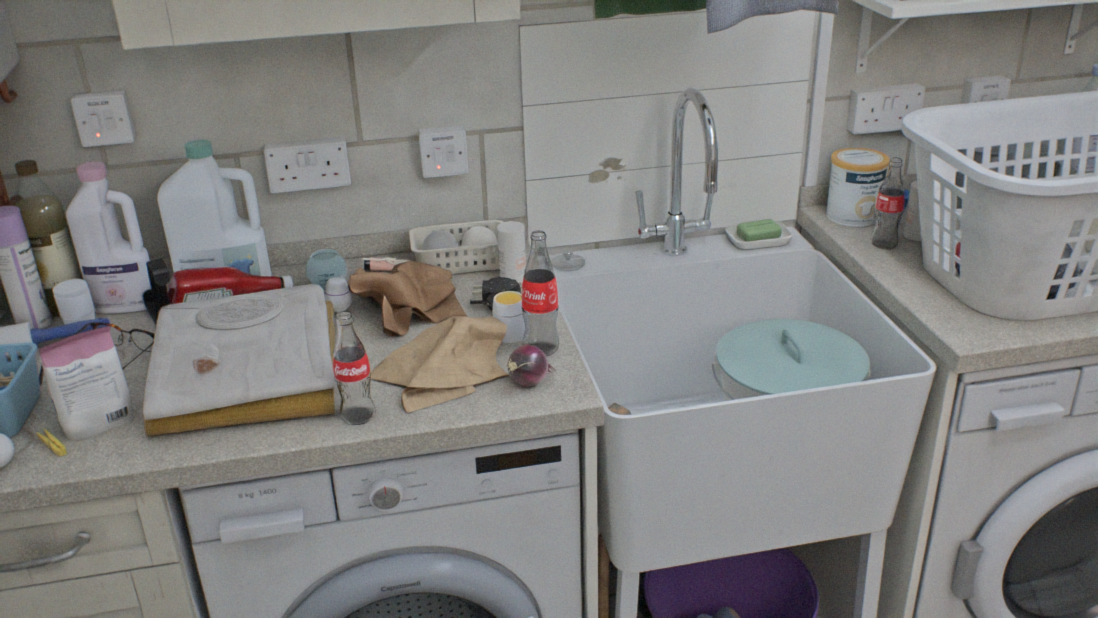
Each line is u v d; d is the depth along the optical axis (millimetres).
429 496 1597
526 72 1917
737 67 1999
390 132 1923
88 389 1475
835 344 1847
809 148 2104
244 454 1457
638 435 1602
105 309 1827
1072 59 2152
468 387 1579
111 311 1830
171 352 1576
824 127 2106
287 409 1505
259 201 1933
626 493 1663
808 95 2065
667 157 2057
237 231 1829
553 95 1949
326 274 1865
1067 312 1730
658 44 1945
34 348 1566
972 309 1765
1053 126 1921
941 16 2045
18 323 1772
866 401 1666
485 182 2008
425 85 1896
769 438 1664
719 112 2035
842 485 1756
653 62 1959
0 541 1462
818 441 1690
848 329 1961
